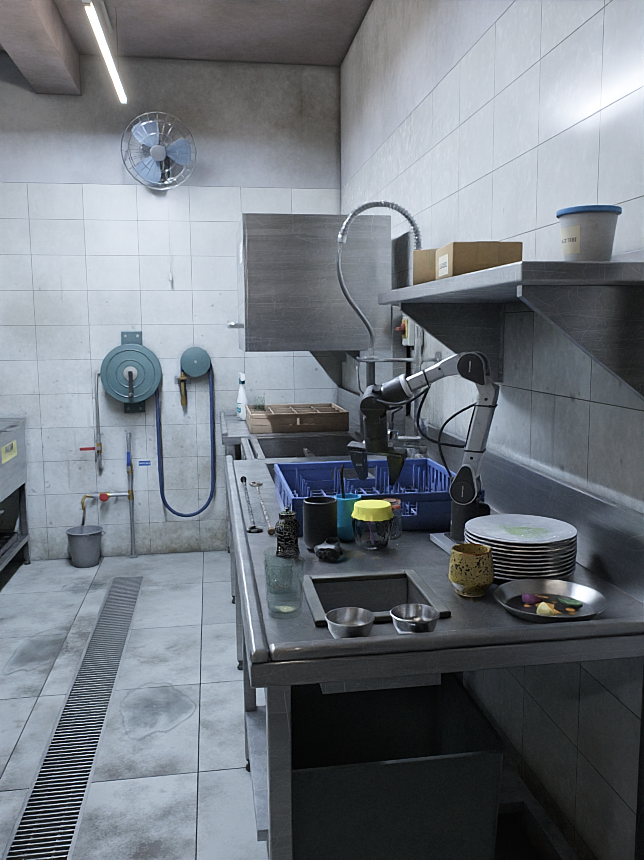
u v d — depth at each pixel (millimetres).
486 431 1703
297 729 1636
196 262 4455
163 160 4326
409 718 1675
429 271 1929
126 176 4334
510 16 1983
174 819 2111
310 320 2971
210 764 2378
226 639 3342
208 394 4563
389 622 1313
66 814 2148
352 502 1794
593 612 1347
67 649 3251
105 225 4349
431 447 2707
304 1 3560
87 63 4227
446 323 2076
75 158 4279
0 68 4161
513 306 2017
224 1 3553
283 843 1214
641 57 1398
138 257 4400
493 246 1680
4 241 4275
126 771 2344
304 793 1279
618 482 1520
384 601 1546
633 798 1498
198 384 4546
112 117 4283
